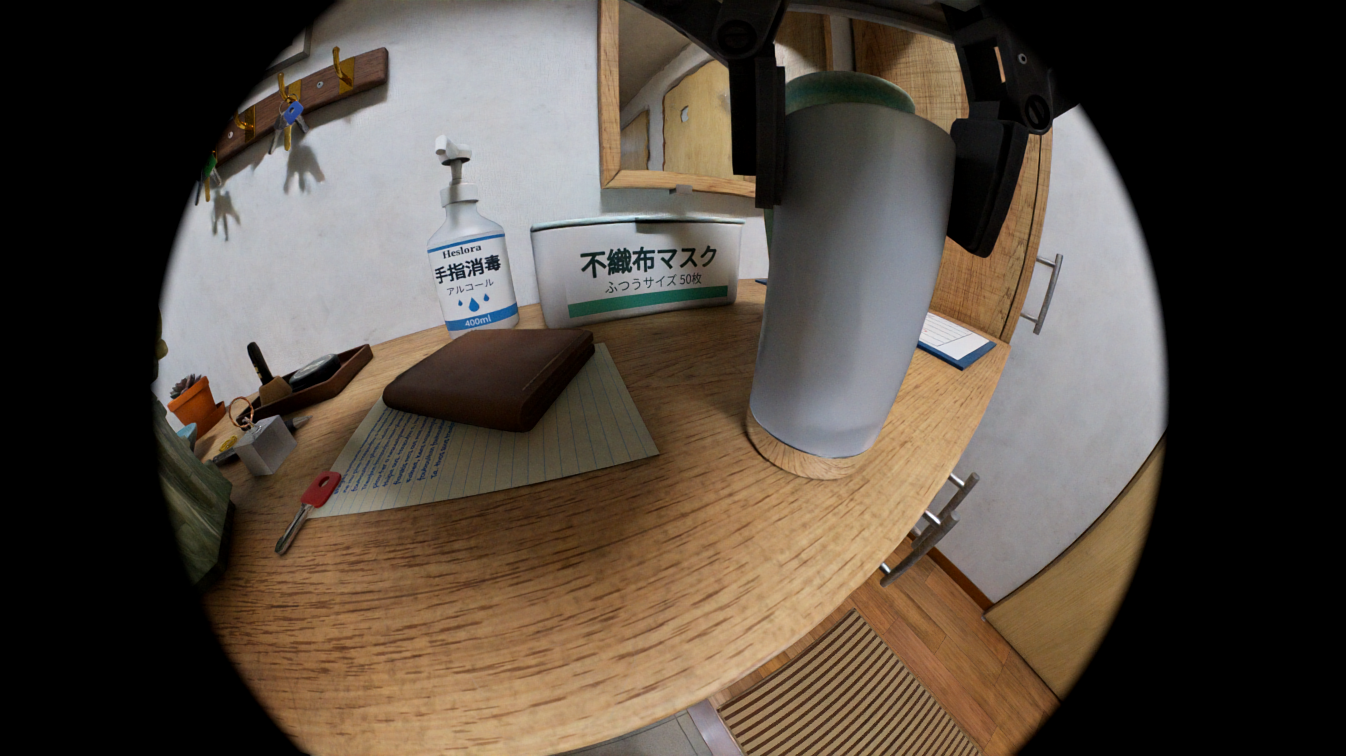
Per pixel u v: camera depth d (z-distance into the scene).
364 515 0.078
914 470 0.098
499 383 0.129
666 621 0.062
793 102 0.106
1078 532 0.250
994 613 0.453
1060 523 0.316
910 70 0.213
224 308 0.111
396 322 0.274
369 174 0.175
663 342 0.215
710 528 0.086
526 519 0.088
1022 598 0.367
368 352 0.213
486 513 0.089
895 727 0.331
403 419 0.133
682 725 0.476
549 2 0.142
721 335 0.227
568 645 0.055
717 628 0.060
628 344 0.213
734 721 0.471
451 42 0.132
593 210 0.321
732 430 0.128
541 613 0.062
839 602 0.061
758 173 0.059
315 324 0.212
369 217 0.200
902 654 0.521
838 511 0.087
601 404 0.146
